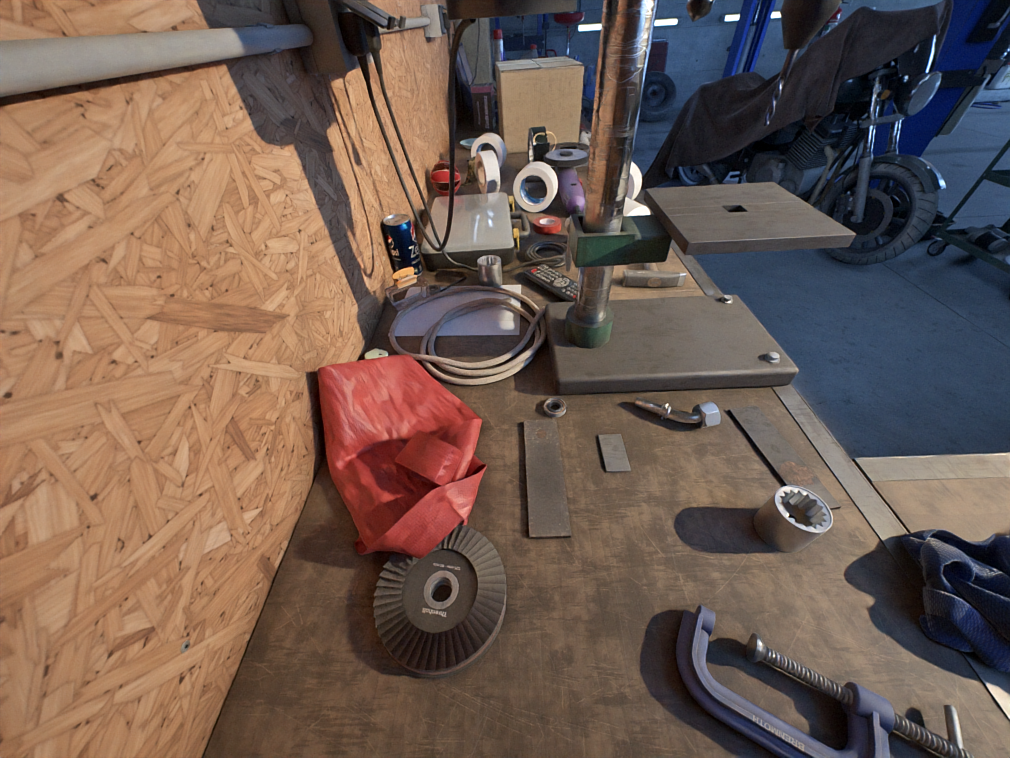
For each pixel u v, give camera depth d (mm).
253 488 360
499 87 1414
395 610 341
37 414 201
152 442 263
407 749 288
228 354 335
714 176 2966
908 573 355
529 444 478
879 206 2148
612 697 303
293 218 443
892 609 337
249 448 356
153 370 266
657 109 5435
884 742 266
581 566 375
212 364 317
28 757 192
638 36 323
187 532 287
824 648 319
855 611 337
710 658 318
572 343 569
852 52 1907
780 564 368
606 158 391
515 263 834
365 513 405
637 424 499
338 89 575
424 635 324
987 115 4909
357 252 622
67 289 217
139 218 260
